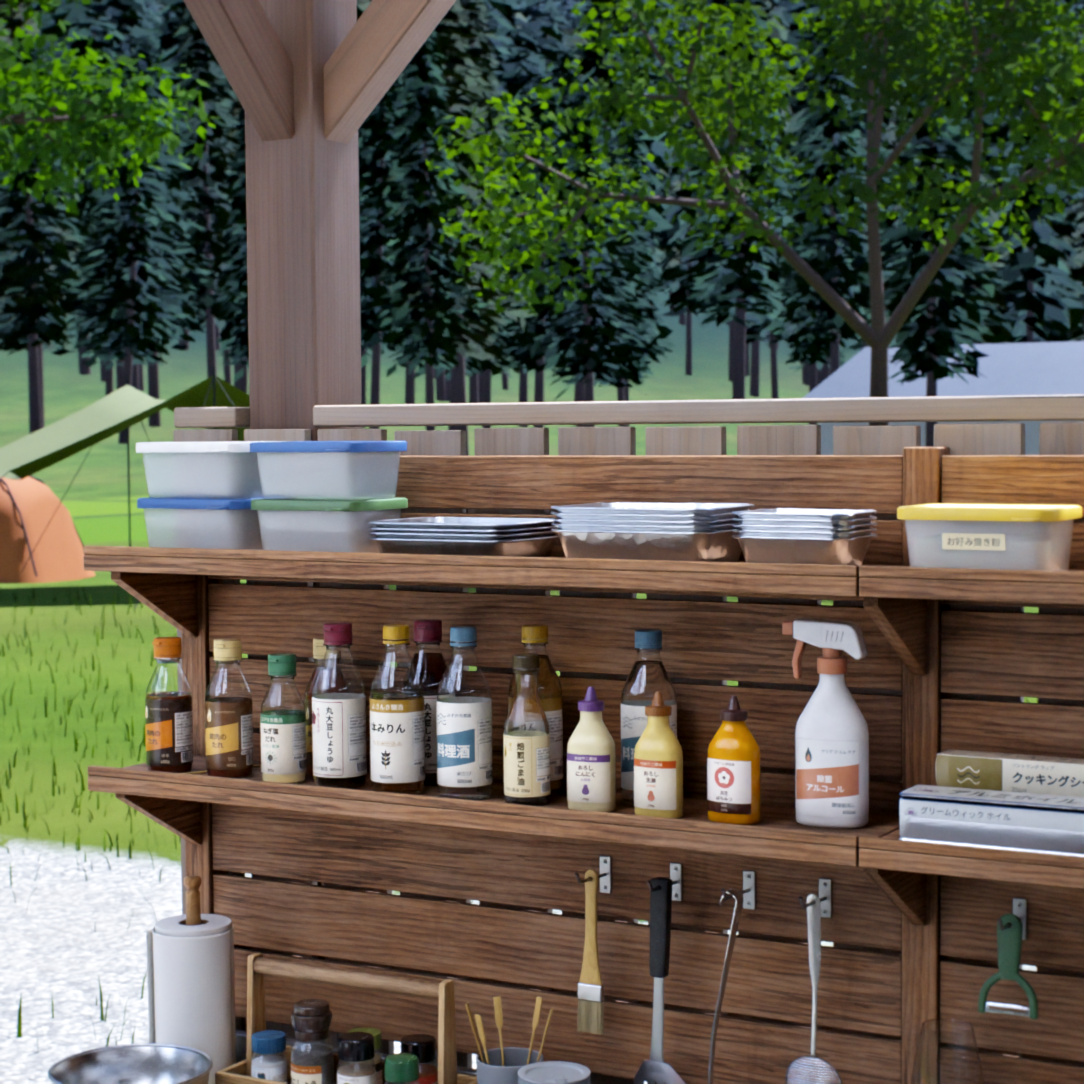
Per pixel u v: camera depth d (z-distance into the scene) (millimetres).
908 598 2433
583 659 2724
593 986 2688
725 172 24557
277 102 2943
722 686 2631
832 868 2572
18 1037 6189
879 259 25357
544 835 2526
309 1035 2764
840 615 2550
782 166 26753
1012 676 2451
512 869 2793
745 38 24467
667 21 24383
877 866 2323
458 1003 2845
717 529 2473
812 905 2545
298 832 2959
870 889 2550
